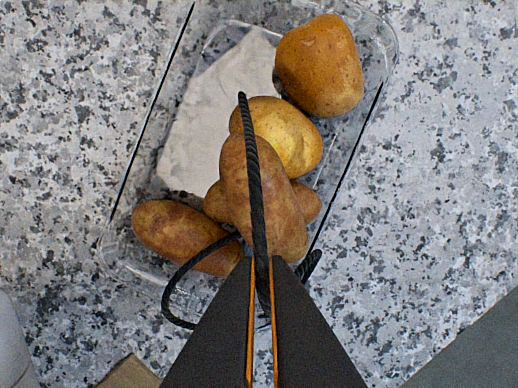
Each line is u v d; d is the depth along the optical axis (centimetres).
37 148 35.1
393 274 36.3
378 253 36.1
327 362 11.1
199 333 12.5
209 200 31.6
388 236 35.9
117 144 35.1
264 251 16.7
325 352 11.5
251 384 11.5
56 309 36.6
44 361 37.2
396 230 35.8
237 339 12.2
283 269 16.3
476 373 127.6
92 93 34.6
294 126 27.1
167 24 34.1
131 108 34.8
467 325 36.7
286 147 26.7
